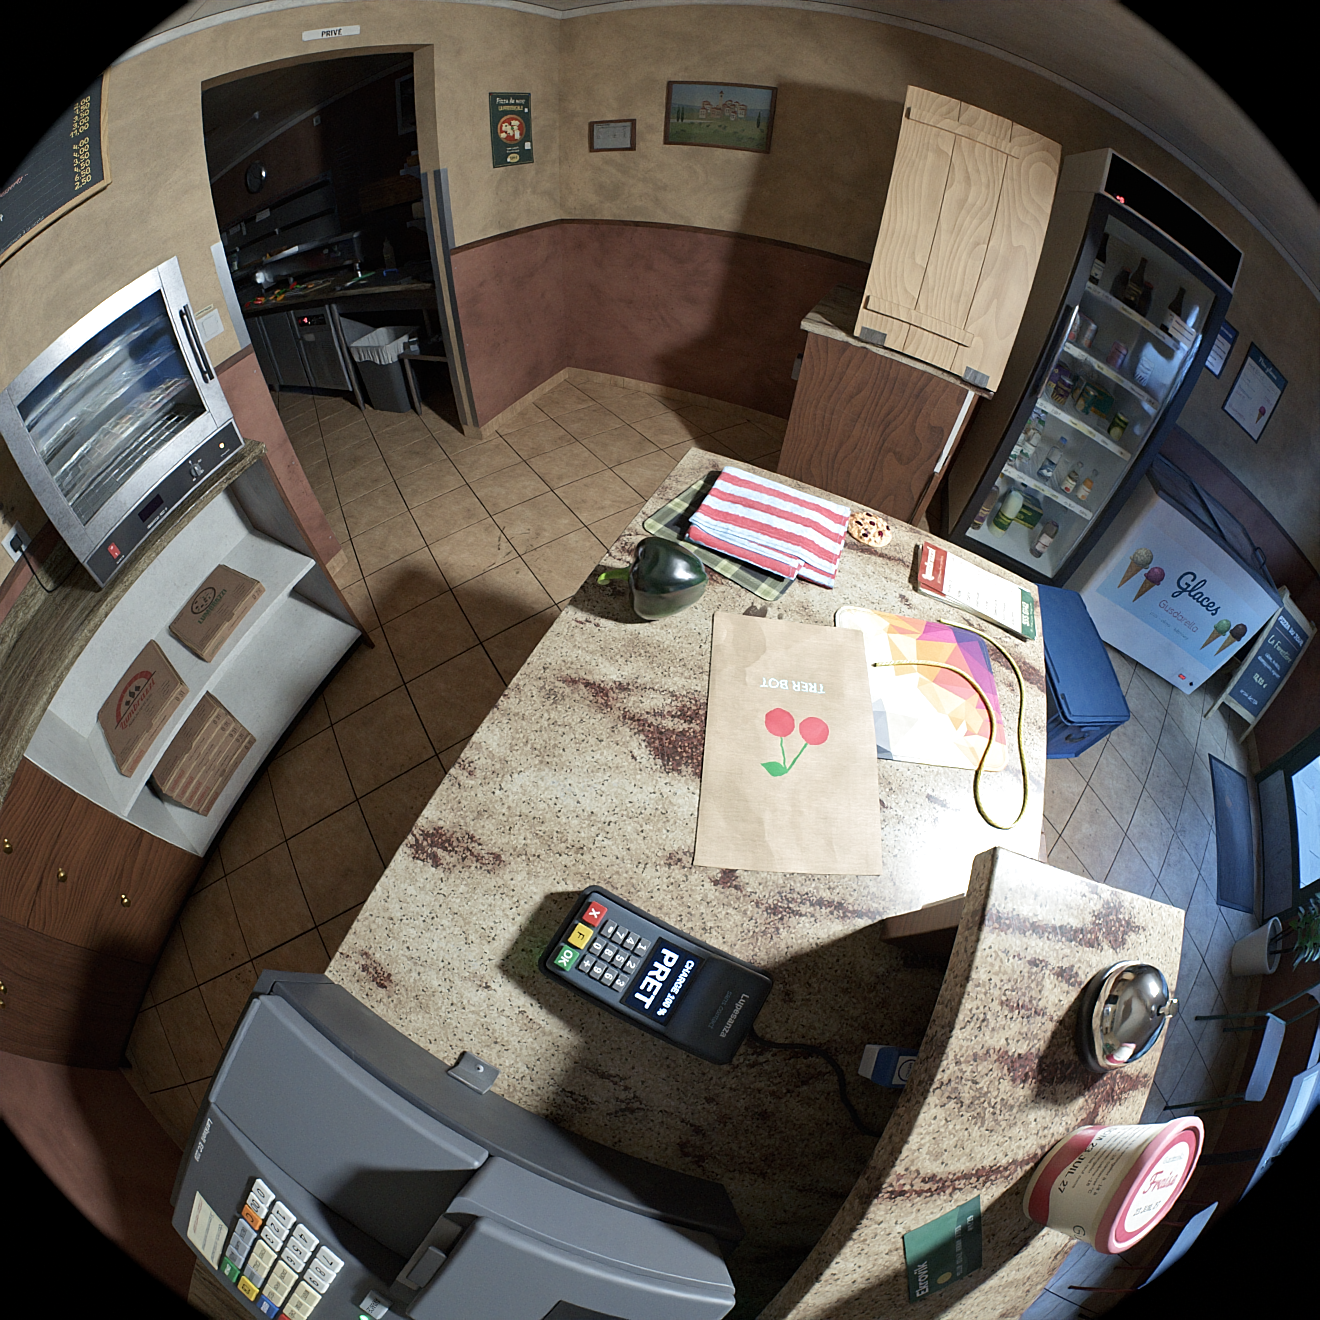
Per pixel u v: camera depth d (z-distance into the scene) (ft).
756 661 1.873
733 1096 1.036
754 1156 0.911
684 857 1.462
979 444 5.793
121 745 2.703
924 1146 0.499
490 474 7.312
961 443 6.866
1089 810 4.451
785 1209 0.781
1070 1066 0.532
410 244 7.614
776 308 6.611
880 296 3.687
